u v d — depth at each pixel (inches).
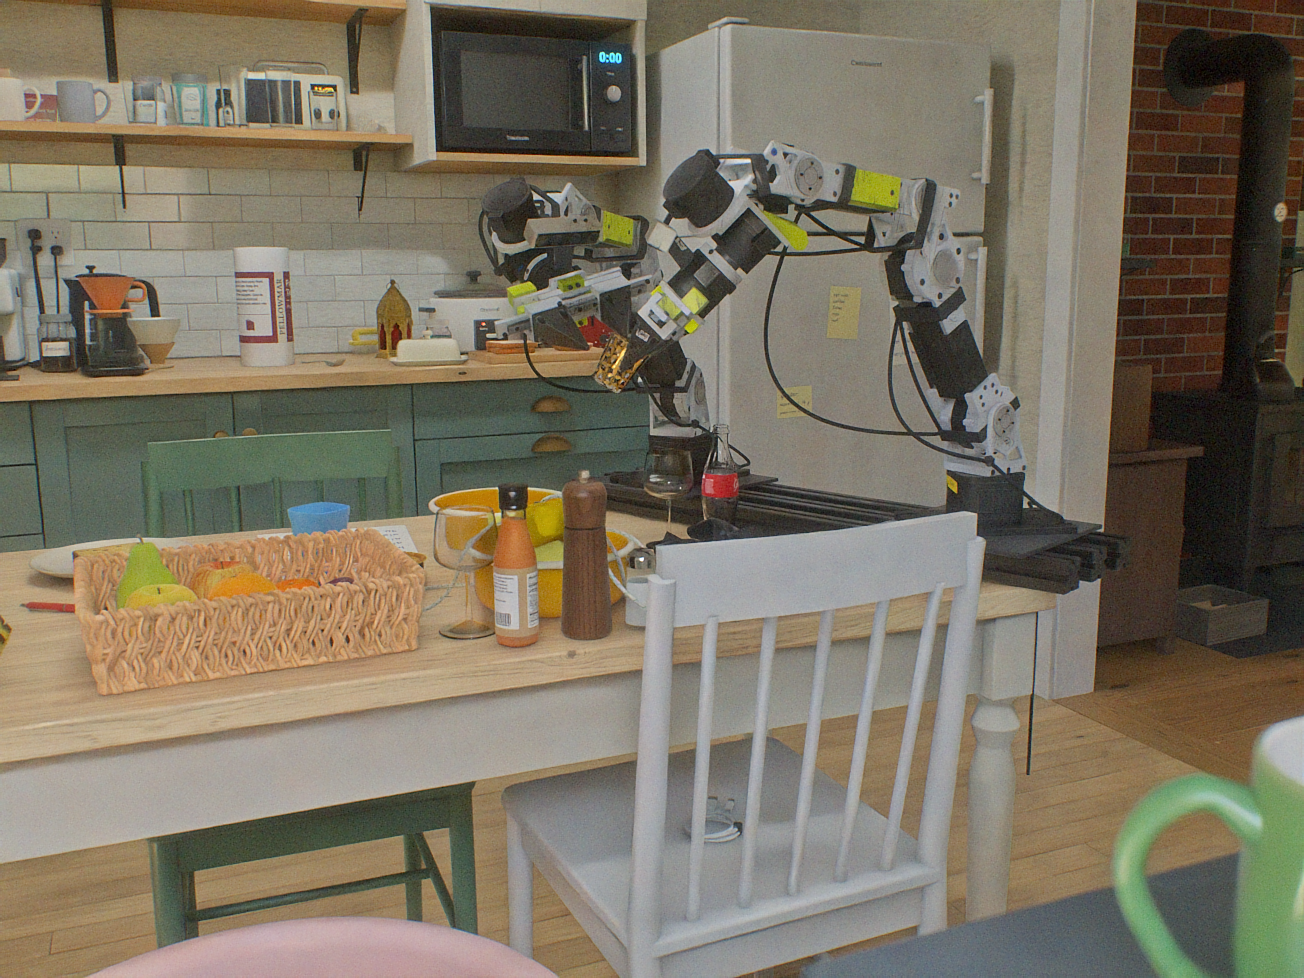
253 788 46.36
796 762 66.33
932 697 58.63
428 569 62.33
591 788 63.23
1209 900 17.44
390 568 52.56
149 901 86.89
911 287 56.71
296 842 62.43
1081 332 118.89
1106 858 92.14
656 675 45.35
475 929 66.58
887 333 122.49
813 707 49.33
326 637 47.43
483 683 47.67
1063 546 59.46
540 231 54.48
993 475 60.88
